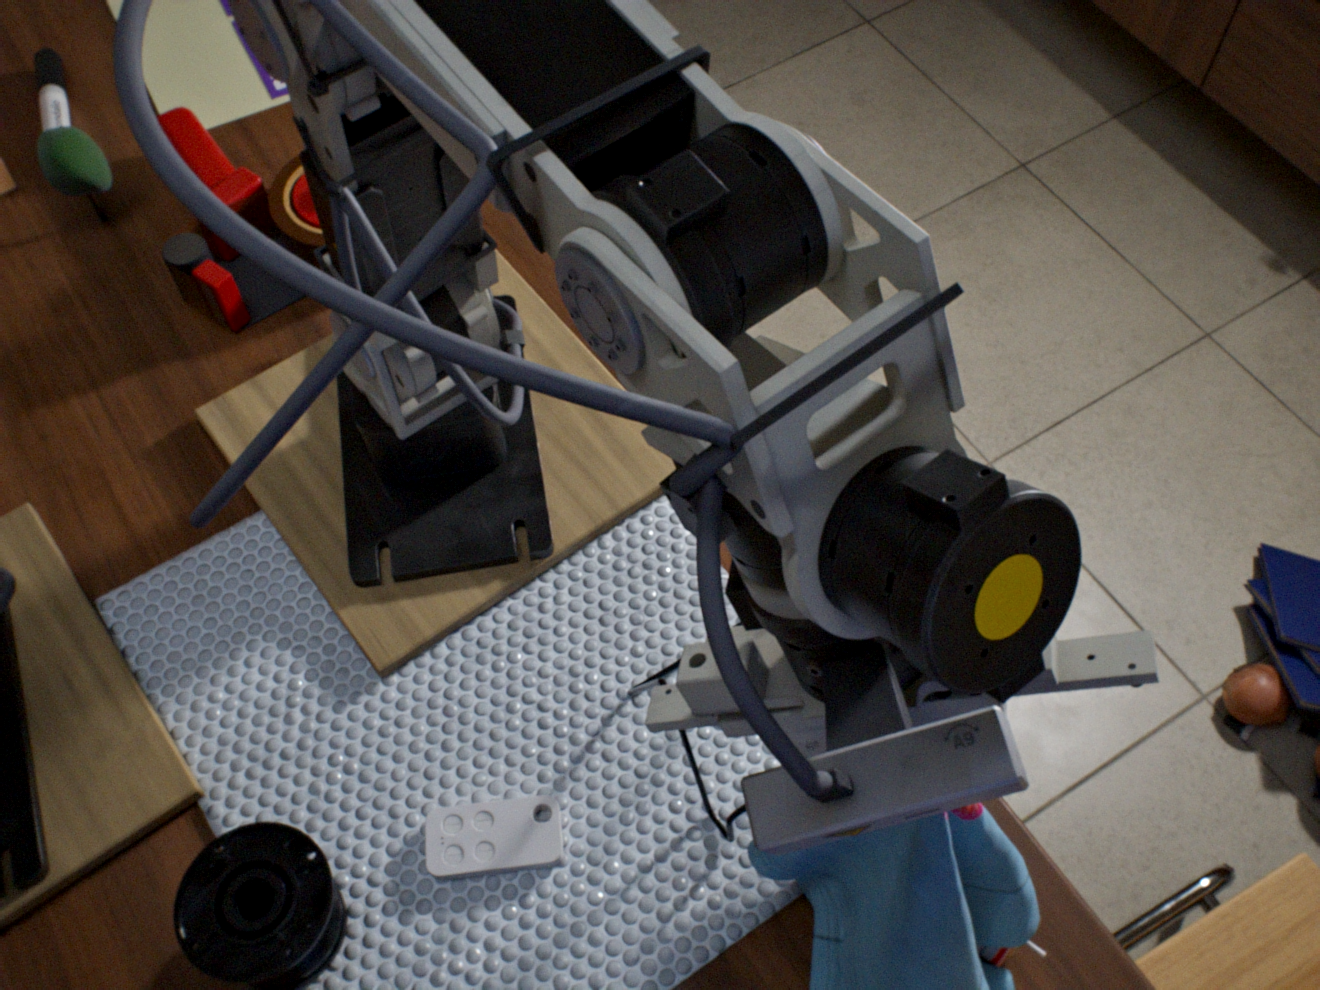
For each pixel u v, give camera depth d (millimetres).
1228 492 1727
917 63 2156
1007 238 1959
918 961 612
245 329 938
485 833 733
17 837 724
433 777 762
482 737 774
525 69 401
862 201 374
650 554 835
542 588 826
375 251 578
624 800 756
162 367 921
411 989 702
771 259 378
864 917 658
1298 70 1728
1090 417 1791
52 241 983
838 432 396
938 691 483
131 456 883
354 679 794
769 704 503
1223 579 1661
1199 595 1650
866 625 387
